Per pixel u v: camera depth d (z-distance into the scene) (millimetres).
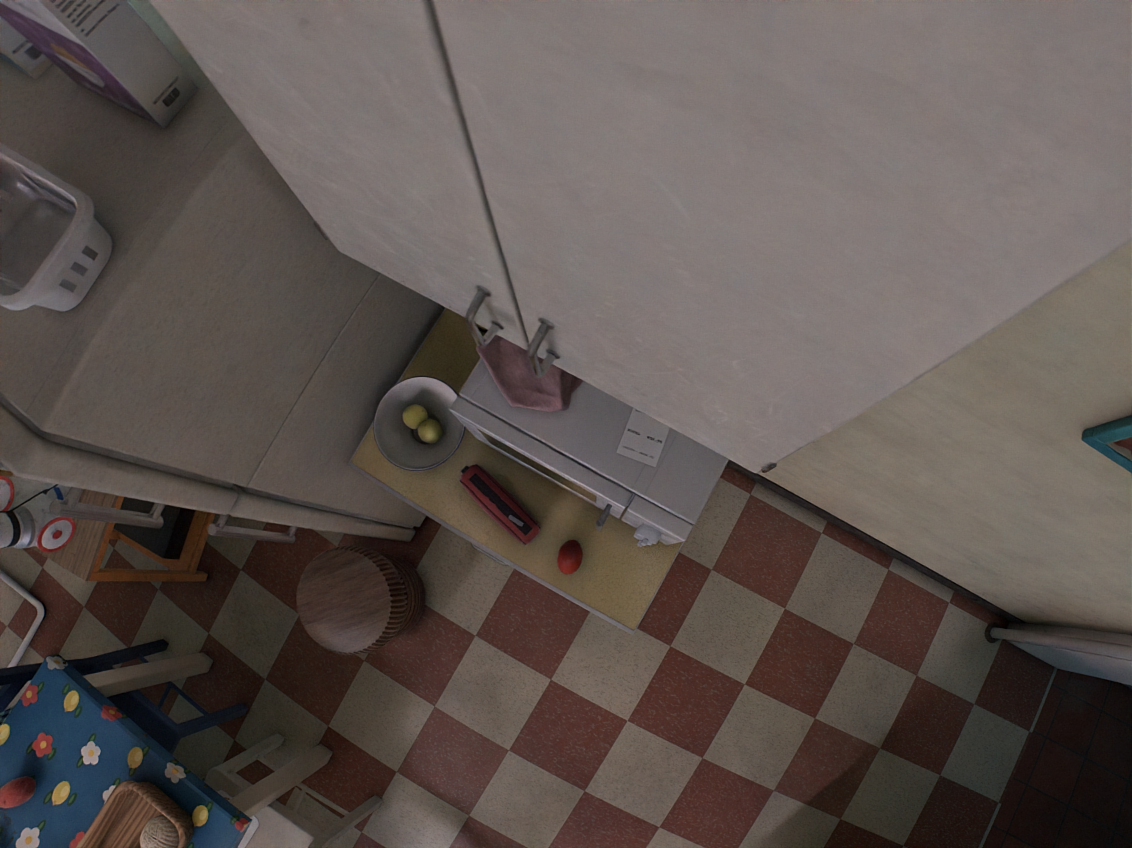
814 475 1794
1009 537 1364
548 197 425
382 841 1904
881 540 2034
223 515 1046
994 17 152
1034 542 1299
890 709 1997
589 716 2021
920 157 221
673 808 1935
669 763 1976
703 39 228
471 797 1950
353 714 2020
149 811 1242
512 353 1071
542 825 1925
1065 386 760
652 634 2086
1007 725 1958
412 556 2157
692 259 402
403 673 2058
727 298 425
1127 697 1963
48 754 1277
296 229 820
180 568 1996
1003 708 1975
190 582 2129
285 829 1513
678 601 2112
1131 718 1943
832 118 231
